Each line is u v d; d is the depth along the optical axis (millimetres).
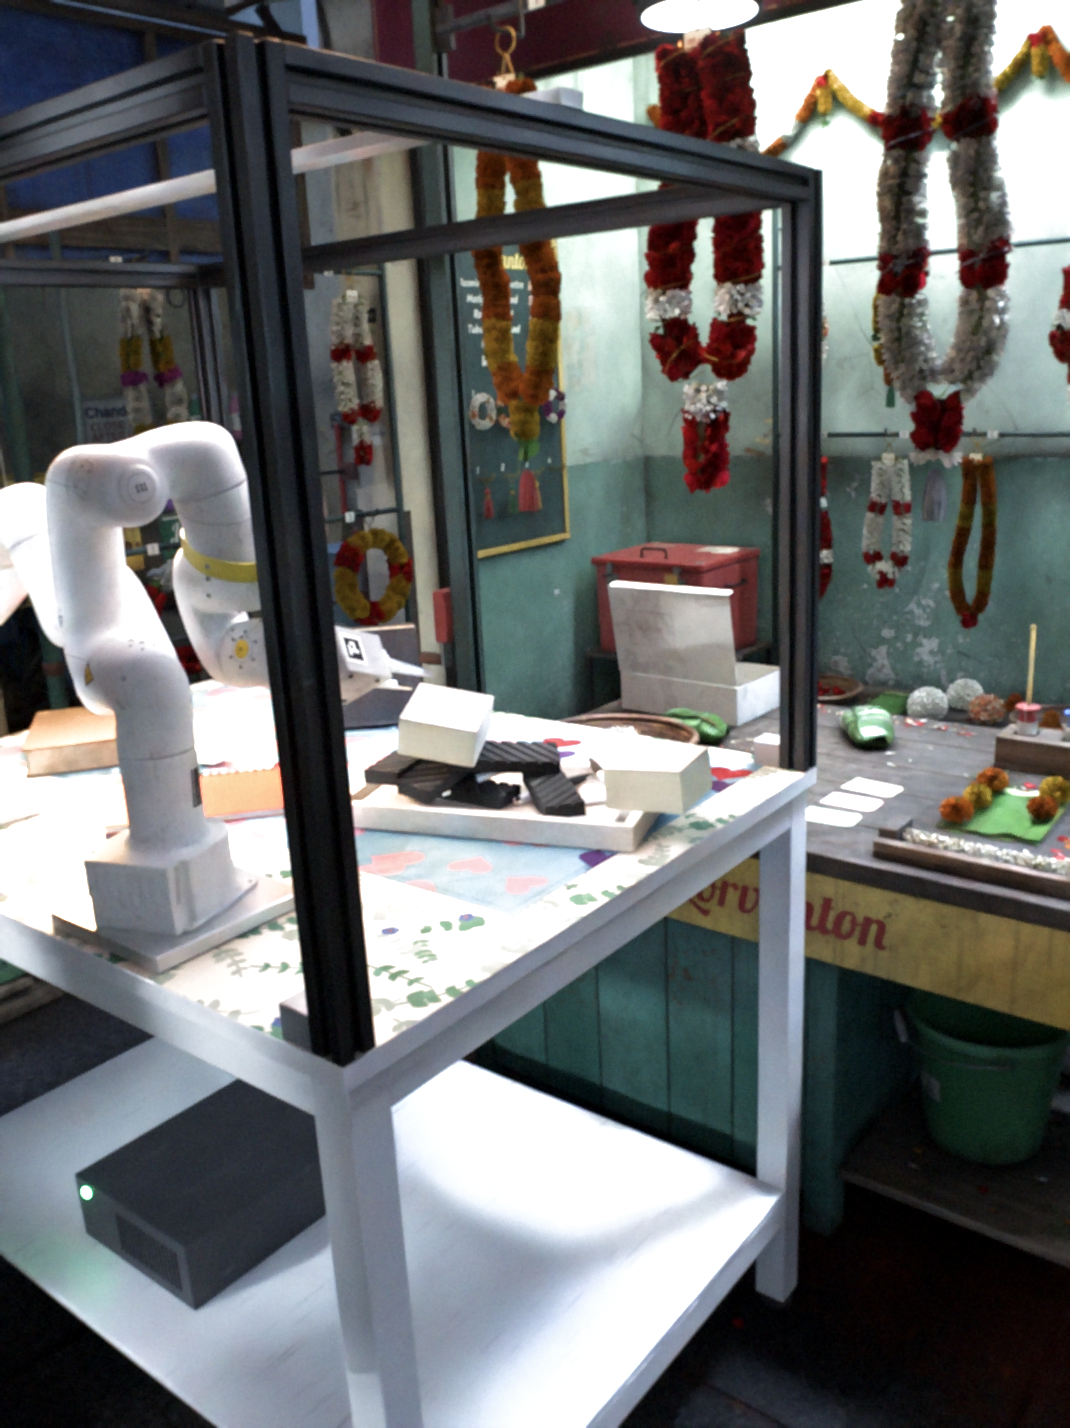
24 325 5418
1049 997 1650
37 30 3052
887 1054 2168
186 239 3453
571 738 1843
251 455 864
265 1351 1545
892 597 4364
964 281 1466
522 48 3146
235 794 1626
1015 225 3783
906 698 4209
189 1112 1894
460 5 3238
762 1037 1763
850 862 1803
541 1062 2395
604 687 4915
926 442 1546
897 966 1794
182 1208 1667
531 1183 1853
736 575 4469
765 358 4455
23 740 1993
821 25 4016
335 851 955
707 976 2066
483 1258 1696
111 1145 1997
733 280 1674
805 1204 2042
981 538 3863
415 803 1548
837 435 4161
